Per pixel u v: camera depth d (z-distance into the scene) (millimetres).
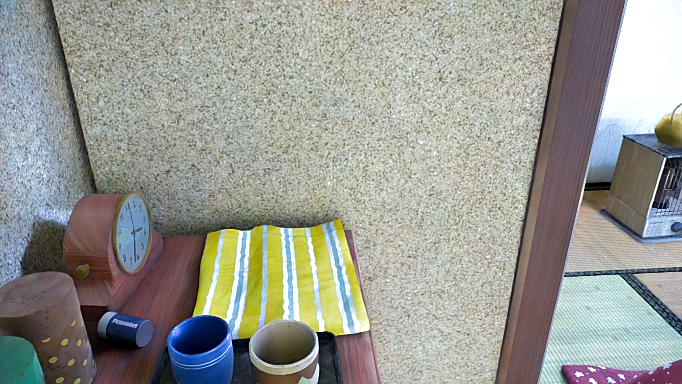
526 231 938
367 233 927
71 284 517
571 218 921
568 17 769
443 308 1018
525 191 914
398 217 917
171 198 865
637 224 2434
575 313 1924
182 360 489
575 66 797
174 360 496
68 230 641
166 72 773
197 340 551
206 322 543
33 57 685
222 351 503
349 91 808
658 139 2379
